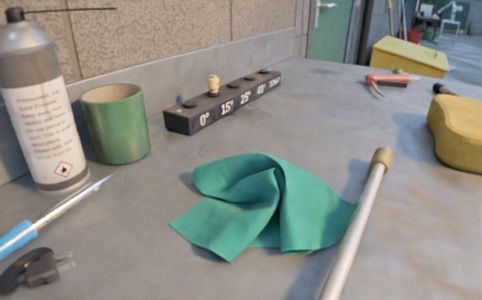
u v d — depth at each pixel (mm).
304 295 223
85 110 350
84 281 228
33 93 272
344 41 1900
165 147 433
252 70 811
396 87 721
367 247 266
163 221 295
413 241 271
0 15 335
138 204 318
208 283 232
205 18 688
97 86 425
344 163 398
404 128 502
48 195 326
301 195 315
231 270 244
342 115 550
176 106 488
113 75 444
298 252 259
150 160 400
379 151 372
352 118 538
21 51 252
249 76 636
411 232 282
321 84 730
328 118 537
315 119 532
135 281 231
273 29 996
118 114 352
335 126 506
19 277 214
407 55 2278
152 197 329
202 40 700
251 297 222
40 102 280
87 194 315
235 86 577
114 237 274
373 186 312
